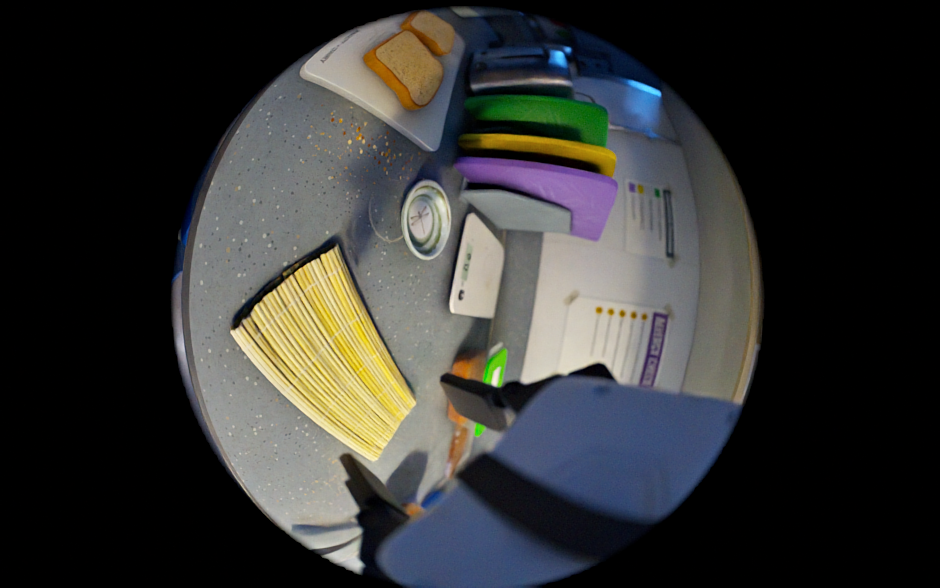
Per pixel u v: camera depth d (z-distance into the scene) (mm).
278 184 124
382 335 264
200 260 75
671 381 439
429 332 356
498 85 287
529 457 56
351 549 181
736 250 215
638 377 481
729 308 251
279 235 137
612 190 238
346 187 185
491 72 272
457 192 365
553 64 230
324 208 170
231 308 107
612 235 519
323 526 153
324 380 184
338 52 91
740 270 204
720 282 296
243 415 108
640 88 406
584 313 546
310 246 166
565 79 240
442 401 429
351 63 115
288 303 148
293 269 152
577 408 66
